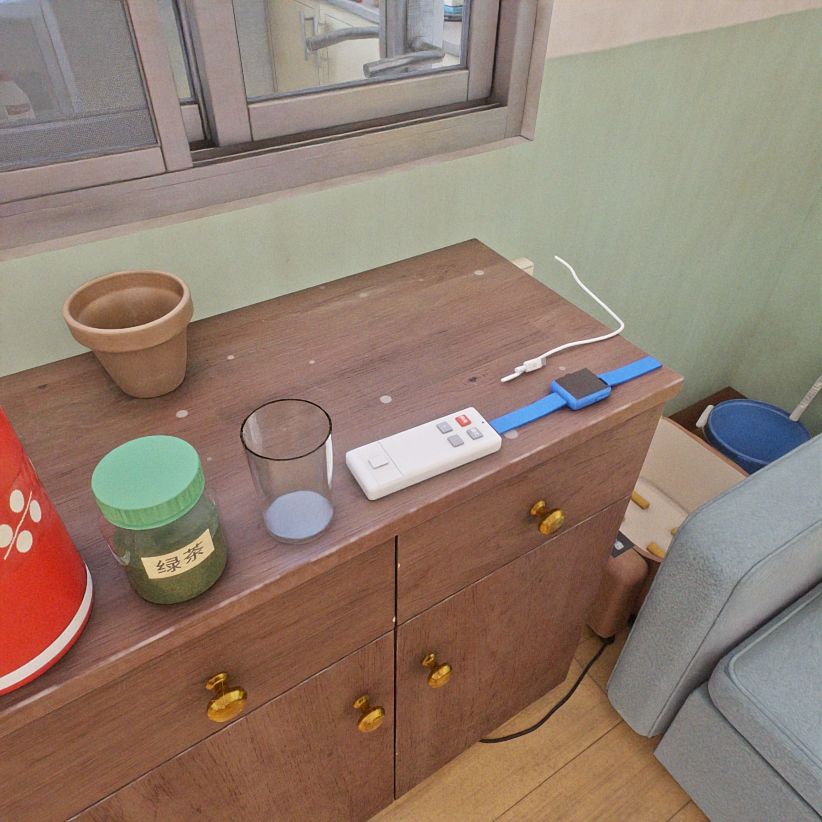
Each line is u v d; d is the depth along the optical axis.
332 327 0.773
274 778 0.742
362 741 0.823
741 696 0.865
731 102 1.096
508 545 0.732
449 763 1.169
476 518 0.656
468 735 1.049
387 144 0.813
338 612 0.613
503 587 0.792
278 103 0.747
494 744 1.195
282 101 0.748
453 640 0.800
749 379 1.727
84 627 0.482
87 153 0.641
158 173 0.683
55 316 0.688
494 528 0.690
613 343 0.760
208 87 0.699
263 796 0.752
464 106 0.900
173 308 0.675
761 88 1.118
